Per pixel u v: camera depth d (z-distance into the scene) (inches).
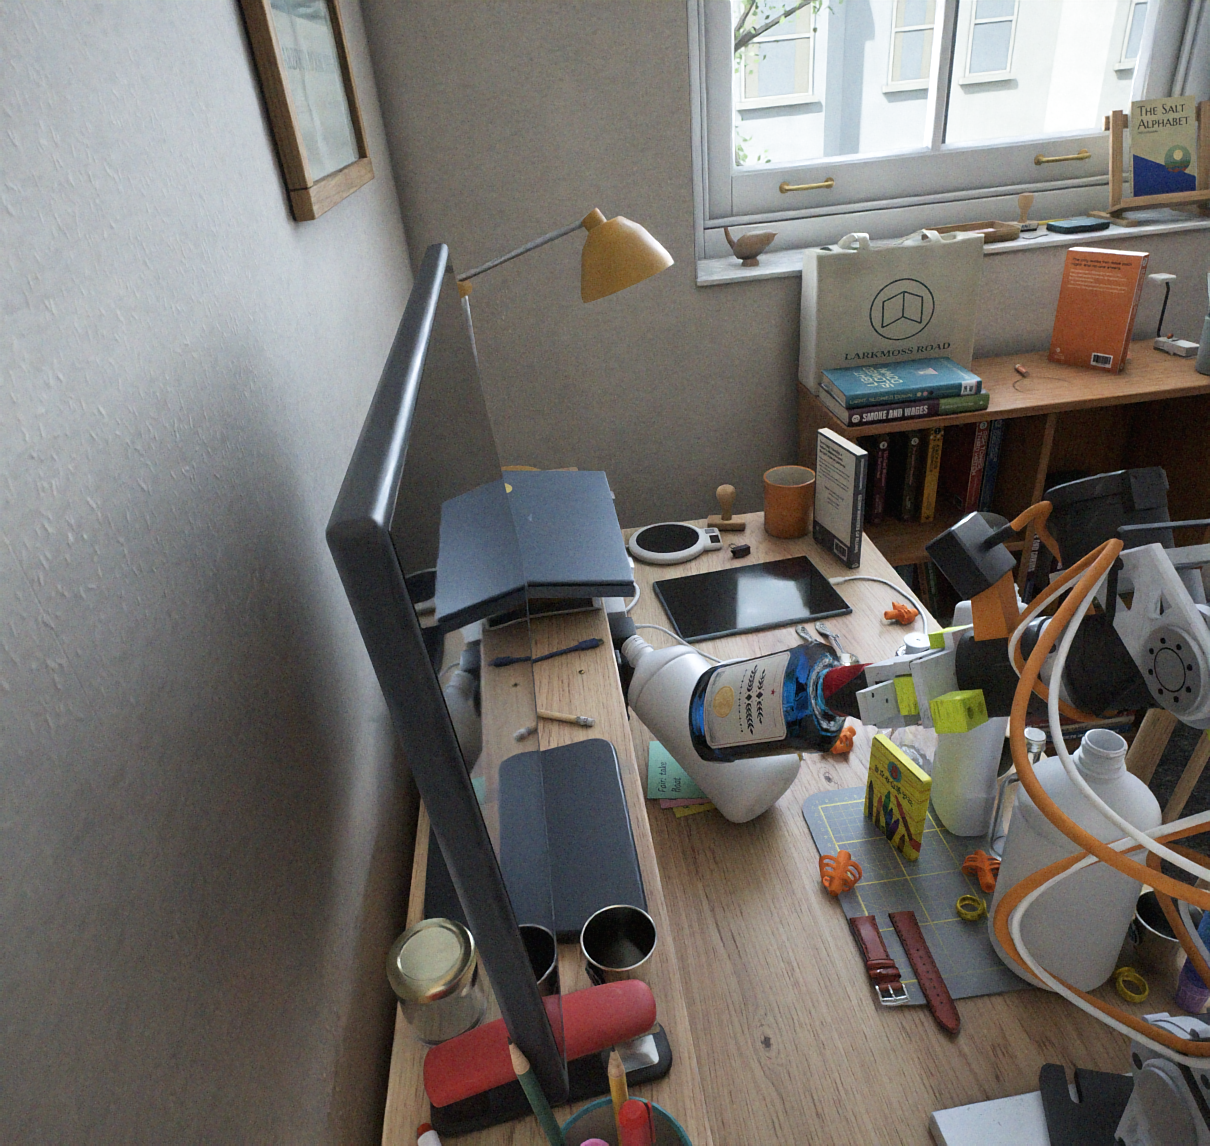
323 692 26.03
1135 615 16.78
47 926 11.85
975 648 21.12
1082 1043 25.34
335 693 27.30
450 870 12.89
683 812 34.59
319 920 23.01
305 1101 20.37
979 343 66.12
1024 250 62.89
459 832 12.46
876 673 21.32
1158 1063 17.81
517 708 20.71
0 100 13.29
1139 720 73.39
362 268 41.17
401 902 32.46
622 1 52.76
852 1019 26.60
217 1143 15.84
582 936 21.89
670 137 56.79
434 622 11.98
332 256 35.02
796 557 50.93
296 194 29.21
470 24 52.56
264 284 25.45
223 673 18.85
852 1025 26.43
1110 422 69.33
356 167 38.66
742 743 27.17
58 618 13.04
